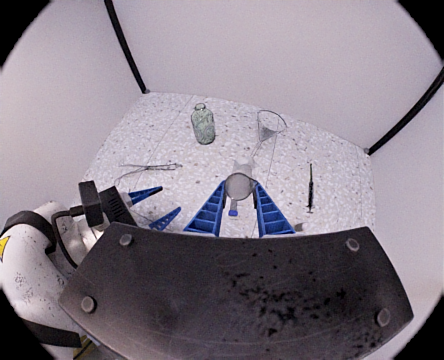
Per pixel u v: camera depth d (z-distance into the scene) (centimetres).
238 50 31.2
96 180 38.4
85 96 29.4
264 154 40.5
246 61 33.9
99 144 43.3
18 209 12.1
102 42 23.4
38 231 5.8
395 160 25.9
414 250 11.3
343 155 40.4
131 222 17.8
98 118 38.7
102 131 42.8
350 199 34.2
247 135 43.3
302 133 43.8
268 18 19.9
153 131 45.3
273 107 46.4
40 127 17.3
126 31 26.5
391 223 23.1
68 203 33.4
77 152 34.2
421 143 14.2
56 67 14.0
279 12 17.4
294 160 39.7
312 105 38.7
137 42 31.6
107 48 26.8
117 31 24.6
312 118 43.2
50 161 23.8
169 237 5.1
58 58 12.8
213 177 38.0
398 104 18.8
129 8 17.9
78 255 11.1
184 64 39.8
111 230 5.2
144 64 41.5
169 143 42.8
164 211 34.6
